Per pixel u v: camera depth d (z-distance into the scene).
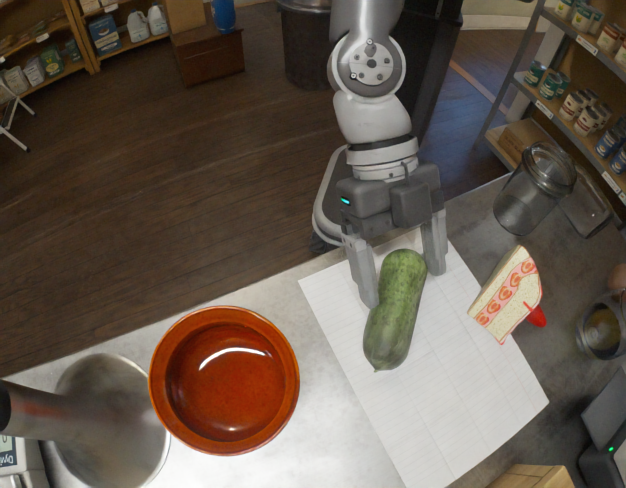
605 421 0.265
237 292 0.401
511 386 0.341
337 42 0.281
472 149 1.770
